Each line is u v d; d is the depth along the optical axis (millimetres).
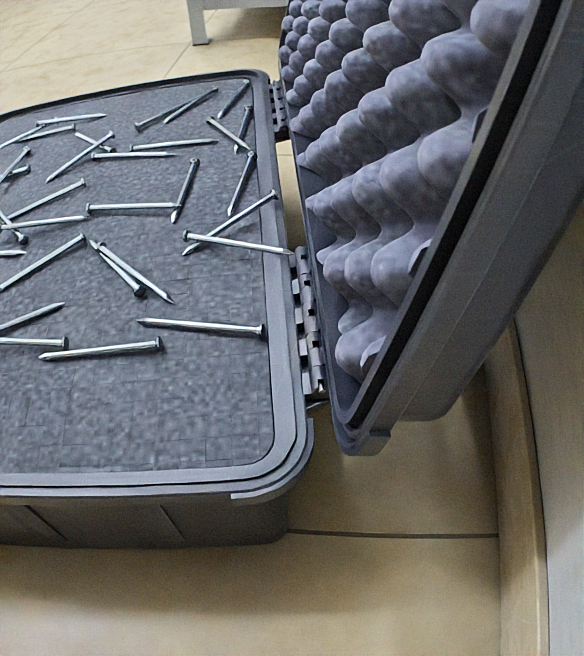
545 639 225
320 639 302
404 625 303
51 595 326
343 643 299
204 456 260
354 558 337
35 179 446
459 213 149
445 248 158
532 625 238
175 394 286
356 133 260
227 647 302
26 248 380
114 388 291
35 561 343
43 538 323
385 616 308
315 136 371
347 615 311
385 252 199
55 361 306
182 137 465
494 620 296
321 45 325
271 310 319
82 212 403
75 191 424
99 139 481
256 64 868
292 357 290
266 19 1051
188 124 481
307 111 361
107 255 352
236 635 307
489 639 288
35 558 345
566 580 224
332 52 322
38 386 295
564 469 254
